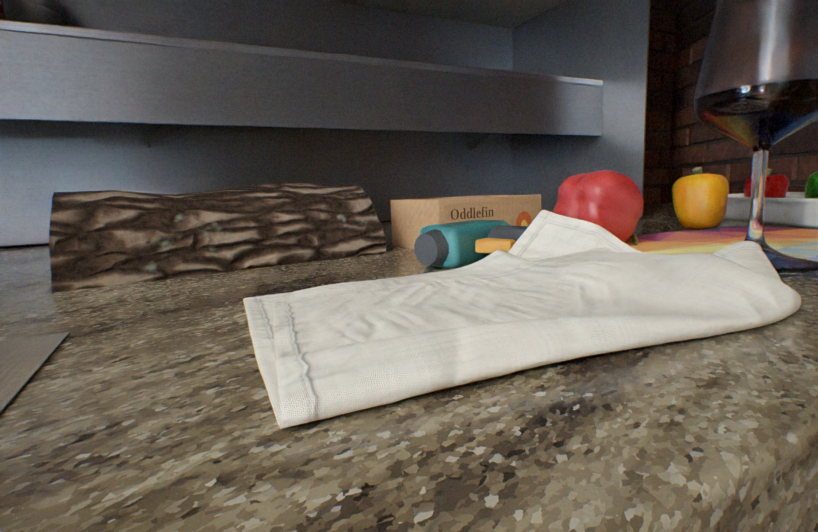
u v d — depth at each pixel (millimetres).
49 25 540
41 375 191
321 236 497
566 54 1022
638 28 859
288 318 256
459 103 798
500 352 165
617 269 285
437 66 771
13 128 760
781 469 121
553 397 154
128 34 575
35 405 162
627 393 155
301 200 508
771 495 120
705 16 1332
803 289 288
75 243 382
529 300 265
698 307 226
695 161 1393
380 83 730
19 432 143
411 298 281
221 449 129
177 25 847
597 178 449
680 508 103
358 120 721
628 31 879
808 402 144
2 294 370
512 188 1234
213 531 97
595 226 382
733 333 211
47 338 239
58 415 154
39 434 141
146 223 418
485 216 548
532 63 1121
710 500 107
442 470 116
